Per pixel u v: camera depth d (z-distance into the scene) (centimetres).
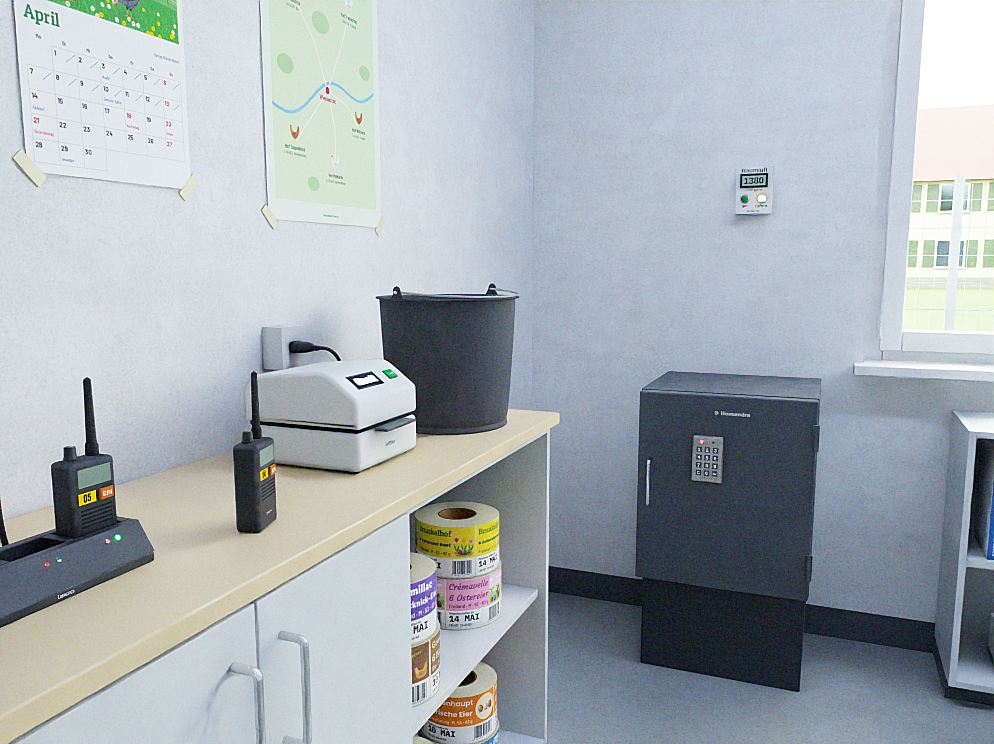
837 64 245.5
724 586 230.0
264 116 150.9
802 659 252.3
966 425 221.8
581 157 279.2
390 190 195.5
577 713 222.1
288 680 93.7
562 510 298.9
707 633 240.8
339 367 134.1
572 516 297.7
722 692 232.9
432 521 168.2
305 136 162.8
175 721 77.3
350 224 179.6
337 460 129.3
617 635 268.8
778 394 224.6
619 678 240.9
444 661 154.2
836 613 265.9
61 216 112.8
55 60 110.3
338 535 101.5
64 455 86.5
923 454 250.3
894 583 258.3
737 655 238.2
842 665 248.5
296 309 163.6
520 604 180.0
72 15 112.3
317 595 98.2
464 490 192.7
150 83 125.6
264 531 102.0
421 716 135.5
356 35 177.8
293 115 158.8
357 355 185.7
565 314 288.7
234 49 143.0
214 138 139.6
